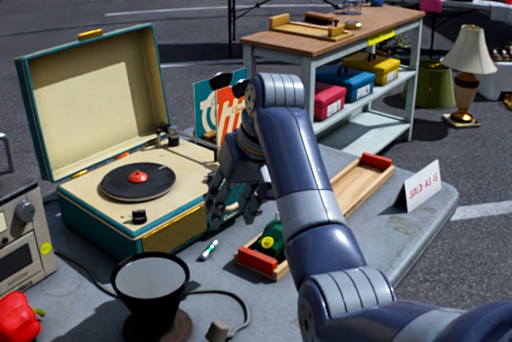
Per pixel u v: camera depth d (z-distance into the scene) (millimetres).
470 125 3483
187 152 1188
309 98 2164
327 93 2393
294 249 576
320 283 515
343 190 1212
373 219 1118
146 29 1204
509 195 2676
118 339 805
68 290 907
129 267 804
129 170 1083
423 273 2125
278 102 692
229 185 801
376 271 531
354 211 1148
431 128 3471
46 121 1072
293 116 668
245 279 947
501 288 2009
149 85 1262
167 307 746
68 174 1080
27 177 876
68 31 6192
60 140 1104
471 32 3226
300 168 624
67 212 1051
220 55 4995
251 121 732
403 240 1048
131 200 990
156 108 1277
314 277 530
